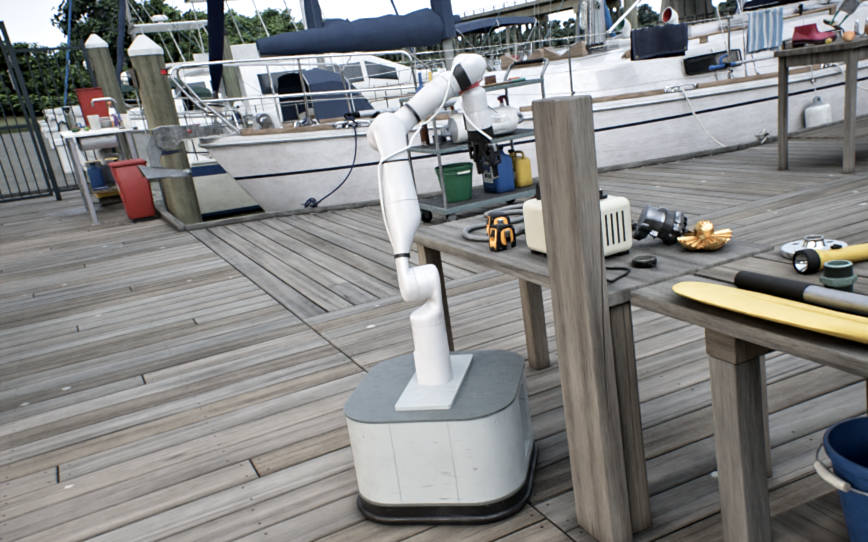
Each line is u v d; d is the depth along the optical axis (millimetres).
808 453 2176
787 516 1596
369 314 3924
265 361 3458
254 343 3722
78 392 3415
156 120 7852
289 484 2369
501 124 5672
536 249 2115
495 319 3582
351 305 4119
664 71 8091
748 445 1454
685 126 7632
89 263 6201
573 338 1772
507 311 3681
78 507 2442
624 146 7559
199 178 12144
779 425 2336
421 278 2072
